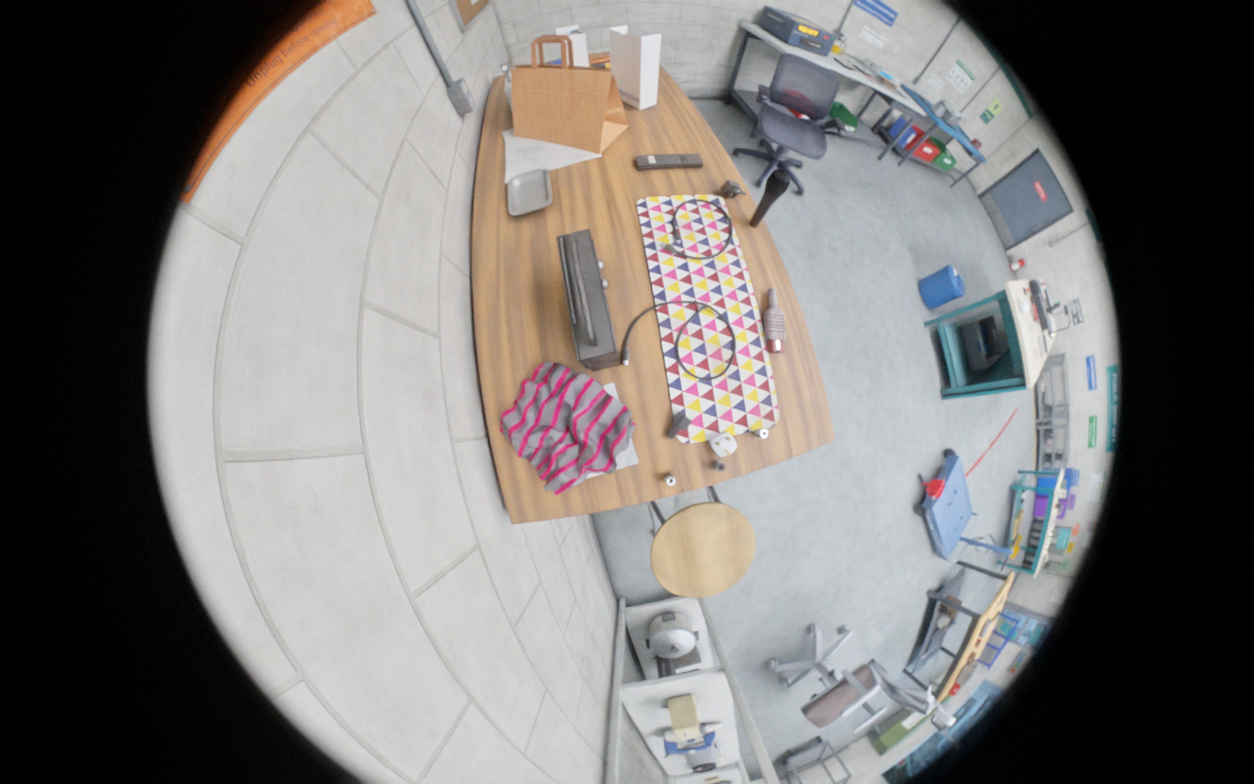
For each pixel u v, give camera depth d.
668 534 0.749
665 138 0.653
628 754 0.430
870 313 1.527
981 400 1.438
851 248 1.596
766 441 0.541
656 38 0.423
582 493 0.528
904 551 1.285
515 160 0.643
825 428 0.544
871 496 1.361
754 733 0.323
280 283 0.130
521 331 0.571
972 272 1.641
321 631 0.076
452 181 0.541
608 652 0.822
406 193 0.359
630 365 0.562
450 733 0.110
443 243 0.505
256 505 0.073
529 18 0.796
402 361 0.349
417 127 0.352
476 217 0.615
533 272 0.590
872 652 1.134
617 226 0.606
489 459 0.559
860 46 0.803
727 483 1.390
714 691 0.634
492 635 0.326
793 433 0.543
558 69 0.434
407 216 0.370
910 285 1.571
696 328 0.568
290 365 0.148
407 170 0.350
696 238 0.597
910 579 1.238
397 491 0.277
